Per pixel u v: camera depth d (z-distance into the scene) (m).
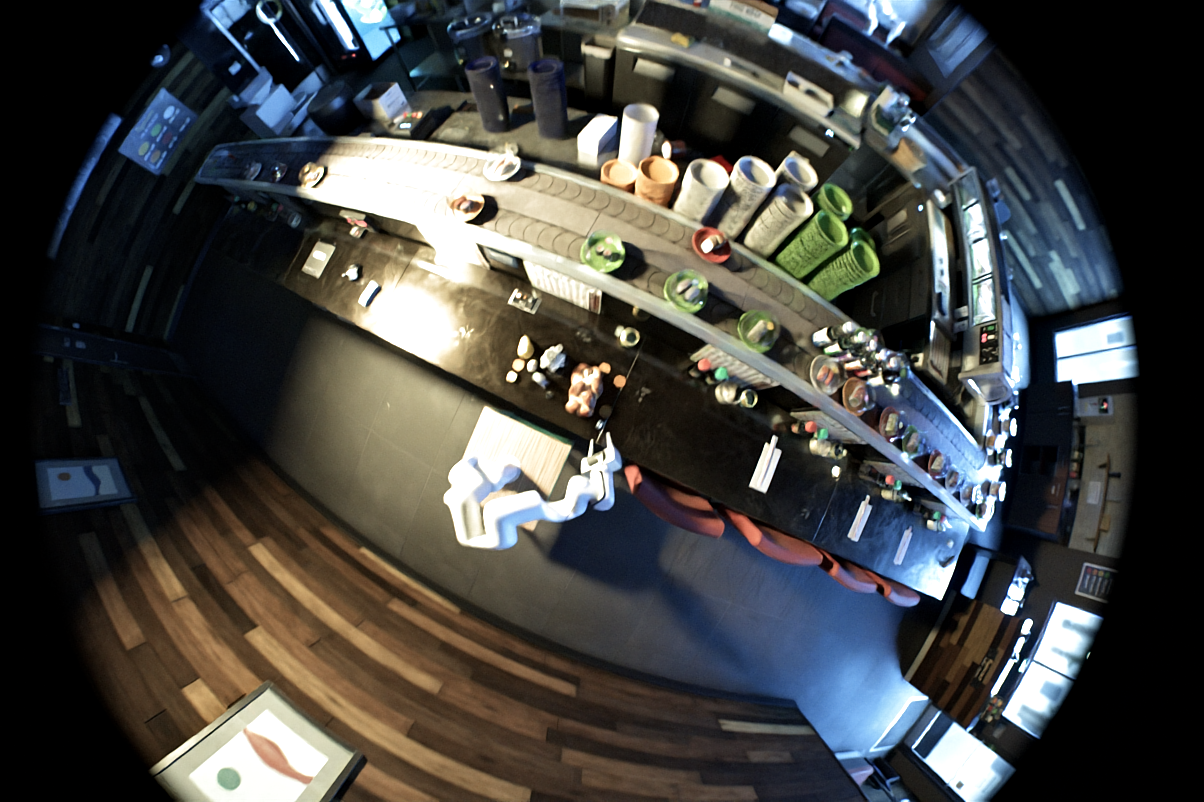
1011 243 1.540
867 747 1.768
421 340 1.304
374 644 1.186
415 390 2.029
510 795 0.716
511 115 1.187
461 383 2.026
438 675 1.222
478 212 0.961
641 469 1.417
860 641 1.879
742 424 1.270
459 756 0.820
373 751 0.653
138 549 0.529
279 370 2.059
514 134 1.179
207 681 0.426
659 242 0.973
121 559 0.416
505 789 0.738
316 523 1.769
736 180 0.799
